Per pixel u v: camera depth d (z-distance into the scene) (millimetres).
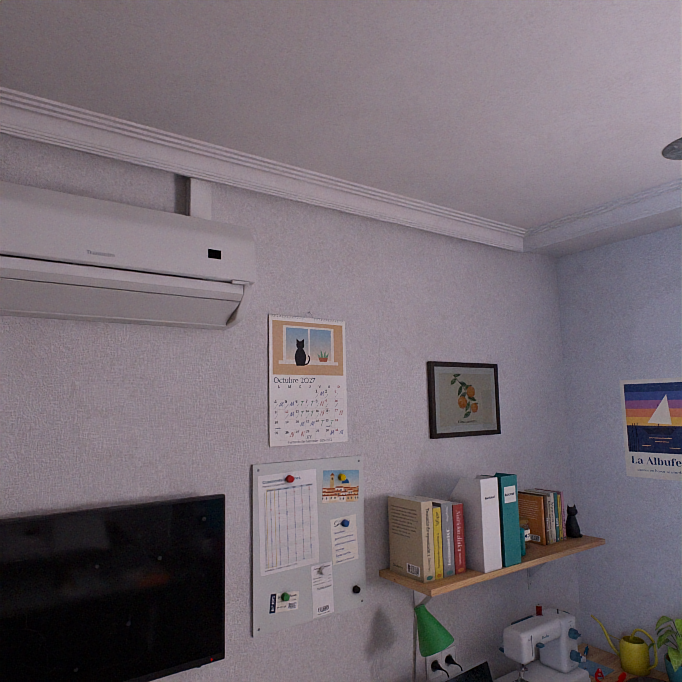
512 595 2259
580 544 2158
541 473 2455
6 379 1308
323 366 1830
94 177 1473
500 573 1854
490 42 1136
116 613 1311
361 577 1823
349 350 1907
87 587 1281
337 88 1290
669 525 2213
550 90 1316
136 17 1042
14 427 1307
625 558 2353
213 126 1452
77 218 1241
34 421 1332
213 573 1456
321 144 1564
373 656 1831
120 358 1463
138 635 1334
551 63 1211
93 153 1430
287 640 1657
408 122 1452
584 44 1149
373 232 2028
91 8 1017
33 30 1072
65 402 1376
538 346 2542
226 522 1585
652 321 2306
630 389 2368
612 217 2110
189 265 1383
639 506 2314
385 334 2010
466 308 2281
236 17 1048
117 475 1428
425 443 2068
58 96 1299
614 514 2401
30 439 1323
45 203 1214
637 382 2345
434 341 2153
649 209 1997
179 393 1545
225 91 1292
